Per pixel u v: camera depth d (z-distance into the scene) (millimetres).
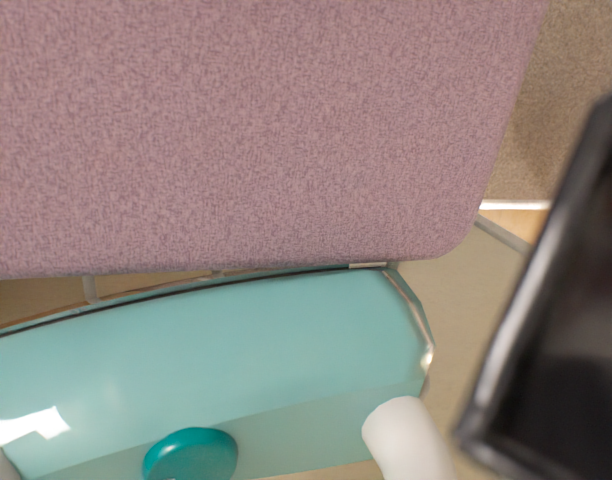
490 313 641
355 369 187
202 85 158
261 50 159
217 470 173
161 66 151
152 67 151
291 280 219
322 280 222
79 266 178
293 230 202
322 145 185
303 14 157
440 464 171
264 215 193
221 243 193
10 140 148
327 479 357
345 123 183
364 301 210
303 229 203
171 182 173
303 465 202
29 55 138
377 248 223
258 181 184
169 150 166
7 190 155
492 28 183
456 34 179
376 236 219
